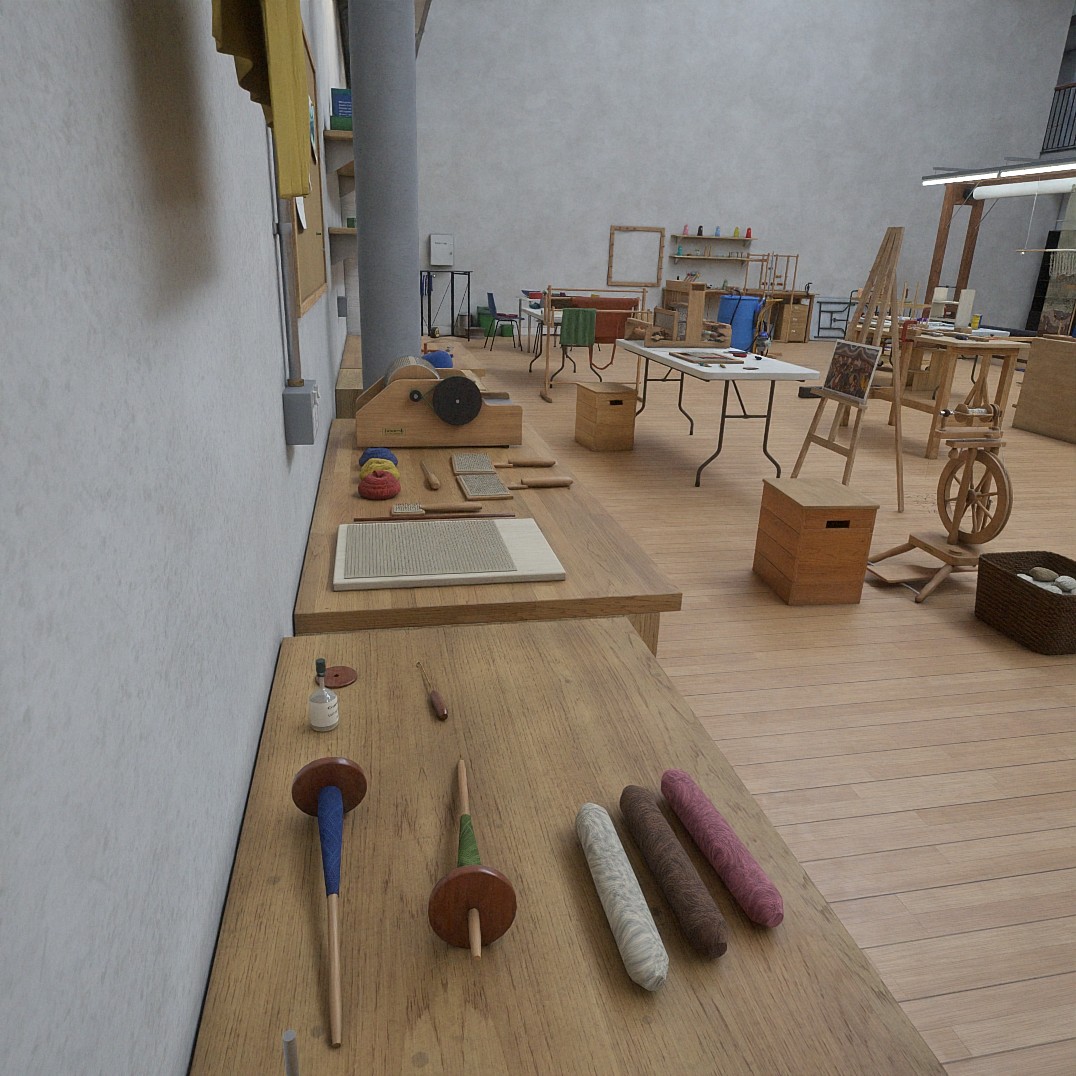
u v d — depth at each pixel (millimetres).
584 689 1039
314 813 781
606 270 13683
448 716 968
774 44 12998
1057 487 5310
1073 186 10433
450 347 4560
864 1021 597
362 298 2818
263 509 1025
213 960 642
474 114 12455
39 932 327
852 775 2236
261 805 803
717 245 13924
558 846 762
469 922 621
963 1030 1499
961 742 2410
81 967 370
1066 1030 1506
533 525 1715
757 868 697
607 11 12344
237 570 819
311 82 2190
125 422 467
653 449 5956
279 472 1213
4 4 328
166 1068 500
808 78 13285
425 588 1421
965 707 2604
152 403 526
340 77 6041
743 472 5400
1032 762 2325
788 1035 584
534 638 1172
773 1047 575
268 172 1219
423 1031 577
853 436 4192
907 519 4522
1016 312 15556
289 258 1282
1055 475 5622
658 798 835
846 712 2550
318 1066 550
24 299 336
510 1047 568
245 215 968
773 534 3463
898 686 2719
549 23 12239
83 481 396
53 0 381
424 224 12849
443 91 12261
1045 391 6938
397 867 729
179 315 611
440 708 960
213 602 695
